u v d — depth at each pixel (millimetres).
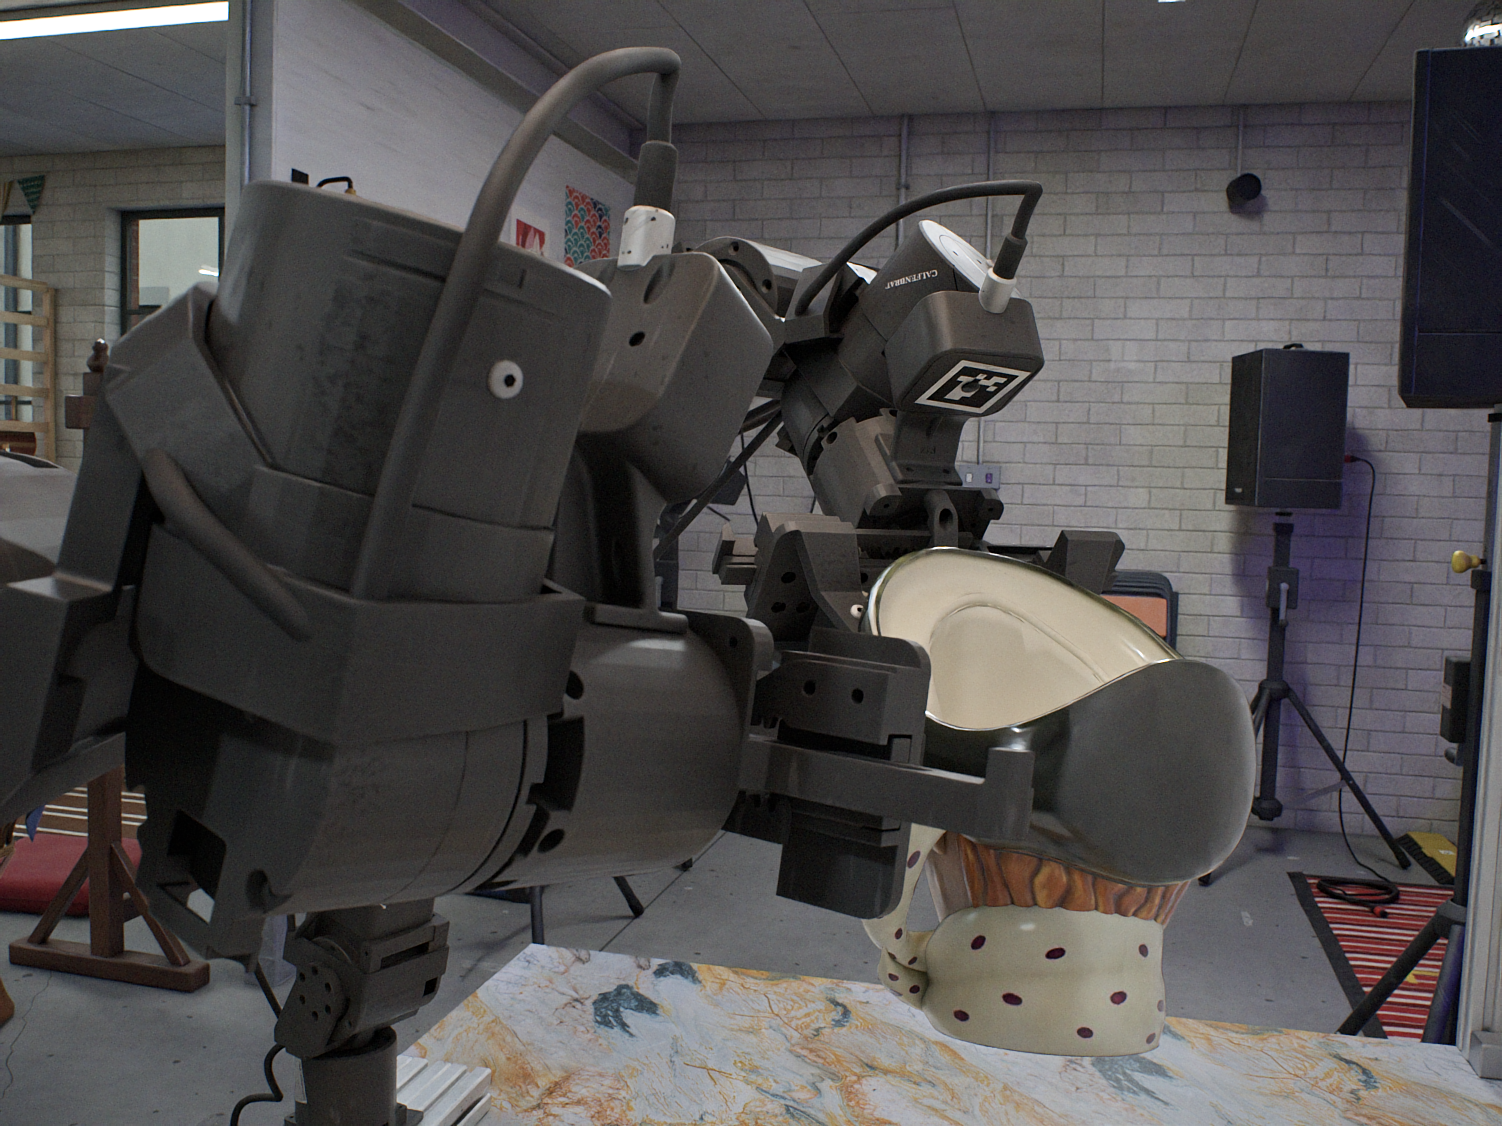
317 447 192
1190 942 3504
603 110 4857
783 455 5068
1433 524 4514
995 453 4869
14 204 5872
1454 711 2011
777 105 4782
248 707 190
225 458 192
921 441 521
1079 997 381
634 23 3934
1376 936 3560
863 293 562
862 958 3334
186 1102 2468
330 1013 760
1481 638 1953
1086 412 4779
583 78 229
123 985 3007
